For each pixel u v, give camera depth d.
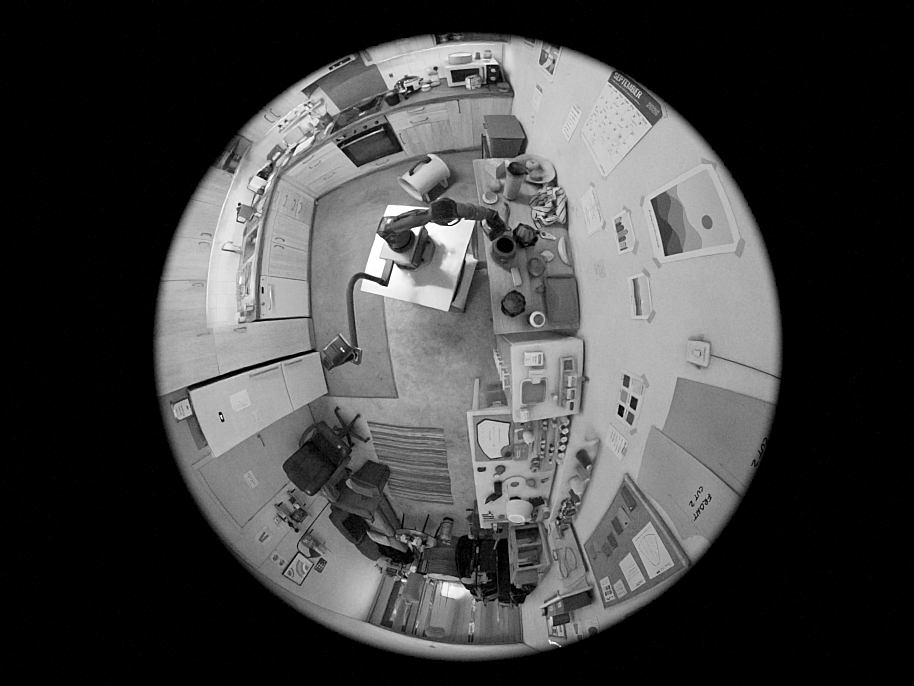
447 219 0.448
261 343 1.148
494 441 1.202
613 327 0.618
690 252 0.205
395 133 1.026
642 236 0.359
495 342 1.861
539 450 1.193
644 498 0.318
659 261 0.323
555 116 0.433
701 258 0.177
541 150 0.758
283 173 0.856
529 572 0.850
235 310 1.051
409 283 0.959
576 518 0.760
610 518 0.450
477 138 1.262
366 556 1.822
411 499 2.329
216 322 0.790
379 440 2.159
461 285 1.650
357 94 0.504
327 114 0.555
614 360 0.626
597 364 0.761
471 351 1.891
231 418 0.672
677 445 0.262
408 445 2.132
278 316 1.371
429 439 2.091
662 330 0.362
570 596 0.285
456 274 0.937
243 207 0.694
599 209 0.520
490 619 1.016
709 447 0.151
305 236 1.617
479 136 1.230
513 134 0.816
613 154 0.298
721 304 0.148
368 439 2.129
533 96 0.448
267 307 1.215
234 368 0.810
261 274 1.084
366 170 1.475
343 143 0.908
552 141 0.597
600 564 0.347
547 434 1.129
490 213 0.620
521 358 0.889
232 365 0.790
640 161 0.218
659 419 0.360
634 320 0.488
